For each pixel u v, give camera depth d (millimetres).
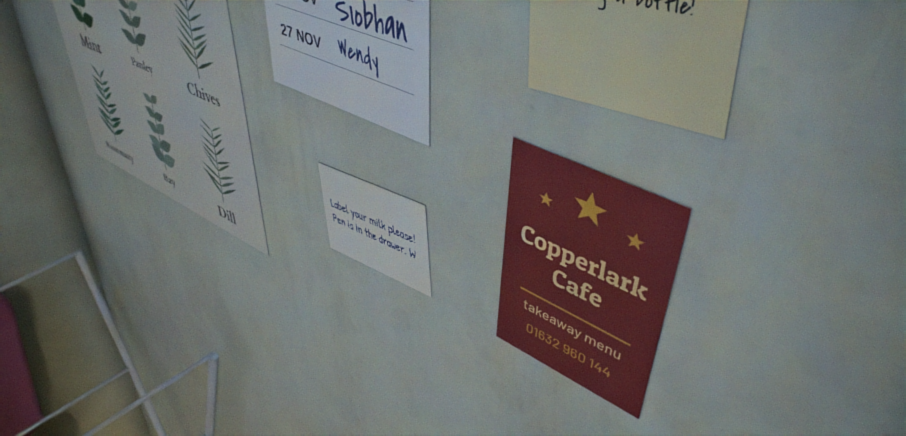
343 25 658
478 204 642
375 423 935
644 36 474
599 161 539
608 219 555
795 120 435
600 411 651
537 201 594
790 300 486
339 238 808
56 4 1031
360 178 739
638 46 479
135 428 1622
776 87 434
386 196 721
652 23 467
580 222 574
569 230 585
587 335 621
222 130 876
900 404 466
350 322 871
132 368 1371
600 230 564
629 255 556
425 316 765
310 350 968
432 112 632
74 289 1389
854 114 412
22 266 1296
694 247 517
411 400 854
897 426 474
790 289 482
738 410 551
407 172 687
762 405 535
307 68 718
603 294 589
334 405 990
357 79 676
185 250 1099
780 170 453
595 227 566
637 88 493
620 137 519
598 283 588
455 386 783
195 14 809
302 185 814
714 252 508
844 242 446
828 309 471
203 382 1287
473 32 566
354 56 666
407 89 639
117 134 1081
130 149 1073
